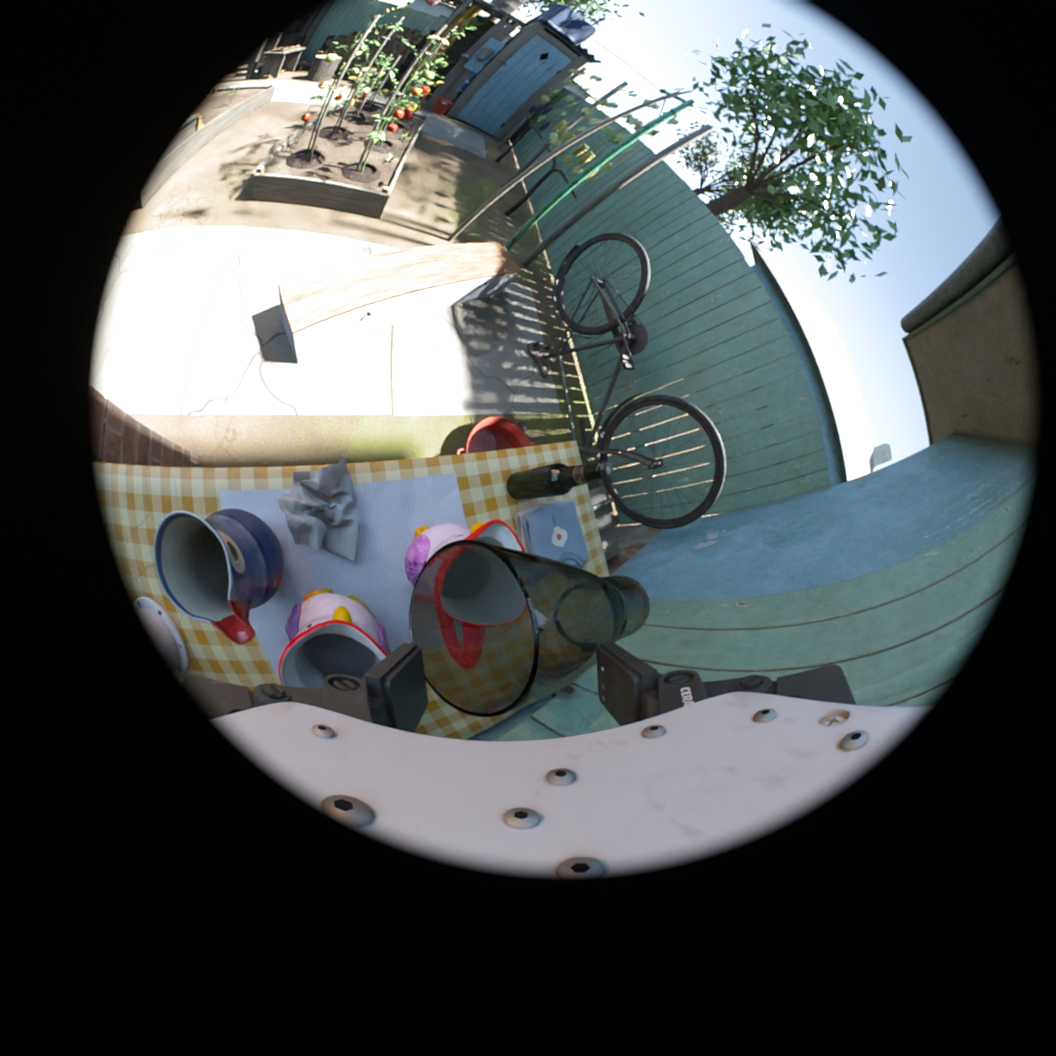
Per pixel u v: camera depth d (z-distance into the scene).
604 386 1.974
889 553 0.281
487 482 0.489
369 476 0.337
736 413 1.338
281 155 0.456
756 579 0.594
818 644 0.177
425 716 0.197
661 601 0.540
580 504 0.645
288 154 0.496
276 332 0.677
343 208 0.961
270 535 0.159
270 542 0.150
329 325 0.742
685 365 1.554
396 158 1.169
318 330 0.706
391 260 0.949
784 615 0.293
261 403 0.592
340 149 0.802
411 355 1.184
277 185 0.520
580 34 0.324
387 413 1.019
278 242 0.665
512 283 1.929
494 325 1.658
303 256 0.791
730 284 1.323
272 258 0.647
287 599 0.165
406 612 0.289
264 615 0.122
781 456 1.147
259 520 0.156
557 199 1.336
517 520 0.495
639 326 1.384
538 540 0.477
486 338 1.576
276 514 0.206
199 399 0.348
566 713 0.247
